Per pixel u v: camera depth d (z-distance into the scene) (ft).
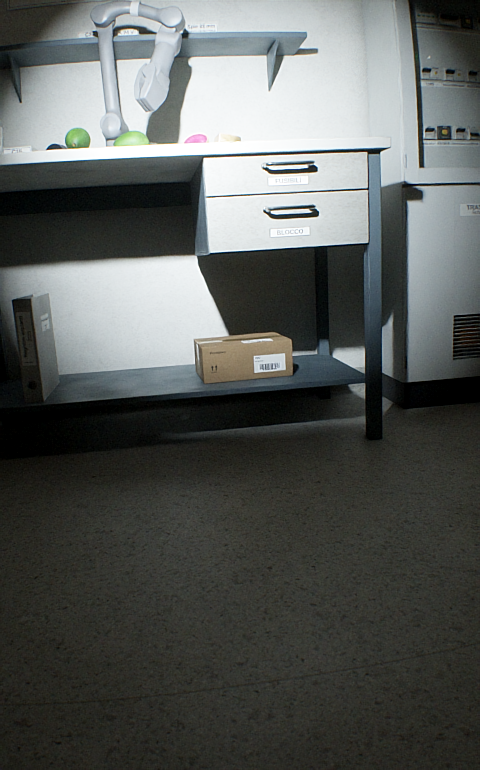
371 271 5.440
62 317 7.093
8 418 6.984
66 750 2.178
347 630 2.909
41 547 3.975
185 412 7.212
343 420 6.483
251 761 2.107
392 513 4.171
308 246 5.291
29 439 6.488
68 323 7.115
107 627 3.051
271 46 6.469
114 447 6.027
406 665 2.603
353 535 3.889
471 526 3.890
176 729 2.309
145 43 6.119
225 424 6.597
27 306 5.529
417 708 2.310
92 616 3.155
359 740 2.168
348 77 6.965
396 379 6.869
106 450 5.947
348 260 7.394
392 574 3.390
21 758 2.114
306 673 2.616
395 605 3.086
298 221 5.236
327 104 6.998
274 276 7.317
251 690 2.529
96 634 2.994
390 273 6.779
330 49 6.874
